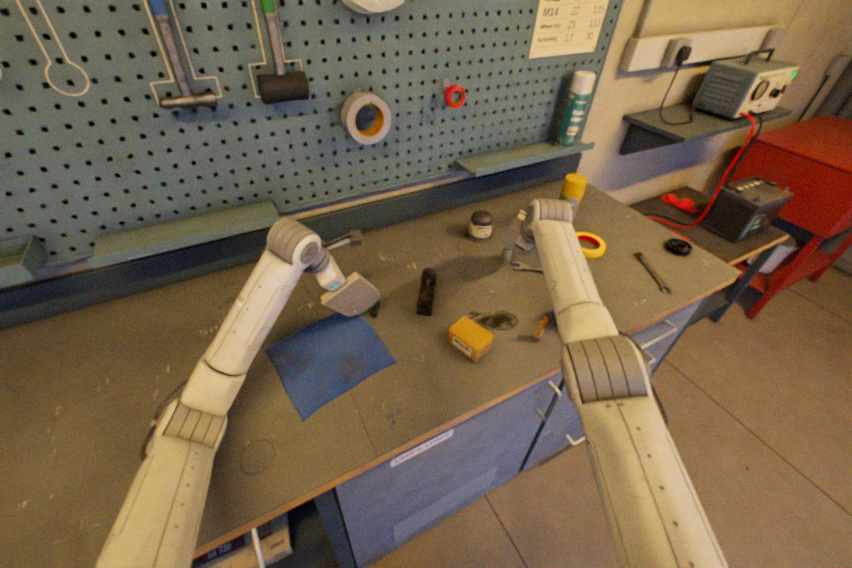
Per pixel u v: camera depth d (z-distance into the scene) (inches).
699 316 78.76
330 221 46.22
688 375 75.44
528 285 42.63
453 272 44.04
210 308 38.95
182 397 24.80
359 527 38.58
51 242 33.64
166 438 22.70
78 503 25.38
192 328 36.92
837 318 88.13
